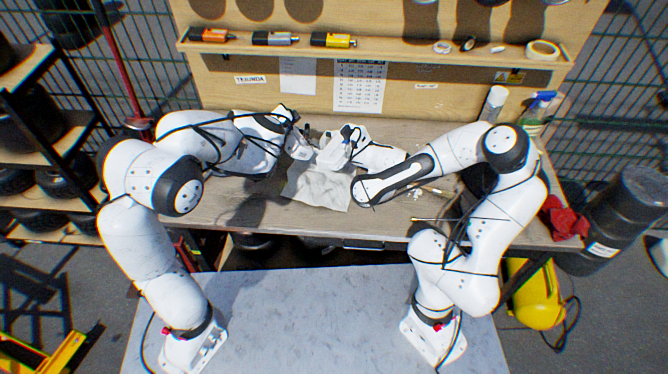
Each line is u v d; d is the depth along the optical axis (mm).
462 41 1300
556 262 2092
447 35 1291
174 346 1031
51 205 1778
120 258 694
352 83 1478
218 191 1348
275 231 1266
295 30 1317
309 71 1448
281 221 1268
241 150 1451
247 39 1295
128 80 1465
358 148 1102
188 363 1031
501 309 1950
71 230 2084
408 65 1397
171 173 639
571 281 2051
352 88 1497
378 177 1019
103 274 2054
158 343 1119
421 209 1304
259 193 1343
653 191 1717
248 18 1293
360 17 1263
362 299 1213
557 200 1226
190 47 1255
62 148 1550
